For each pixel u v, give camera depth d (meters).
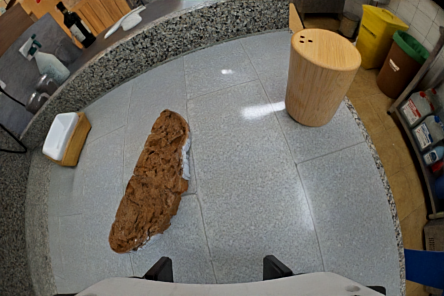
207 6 0.188
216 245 0.144
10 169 0.212
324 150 0.156
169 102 0.218
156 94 0.231
